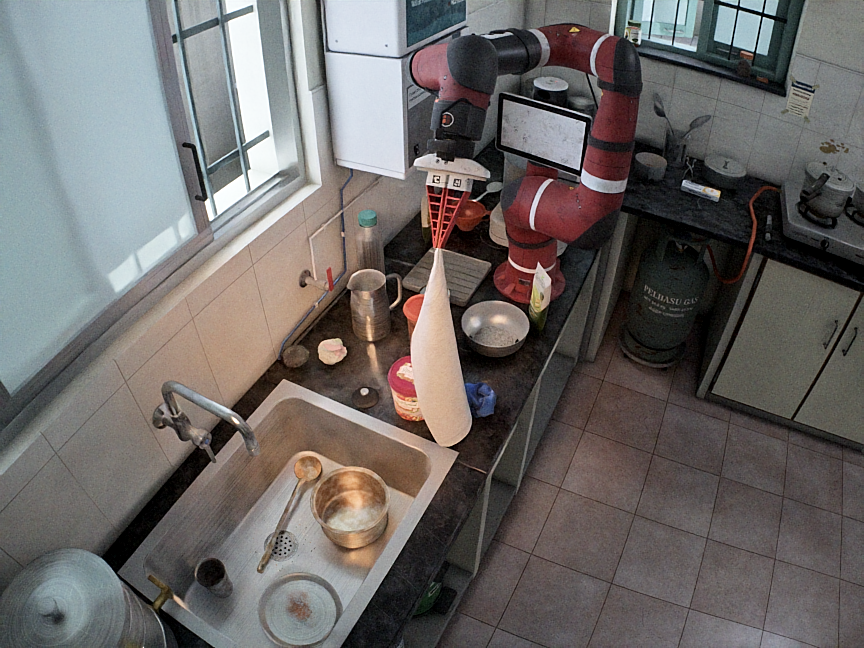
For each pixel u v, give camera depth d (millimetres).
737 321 2125
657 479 2139
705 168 2219
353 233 1636
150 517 1113
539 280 1451
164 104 954
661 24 2316
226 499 1261
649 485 2120
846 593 1675
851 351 1900
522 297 1635
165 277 1096
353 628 961
